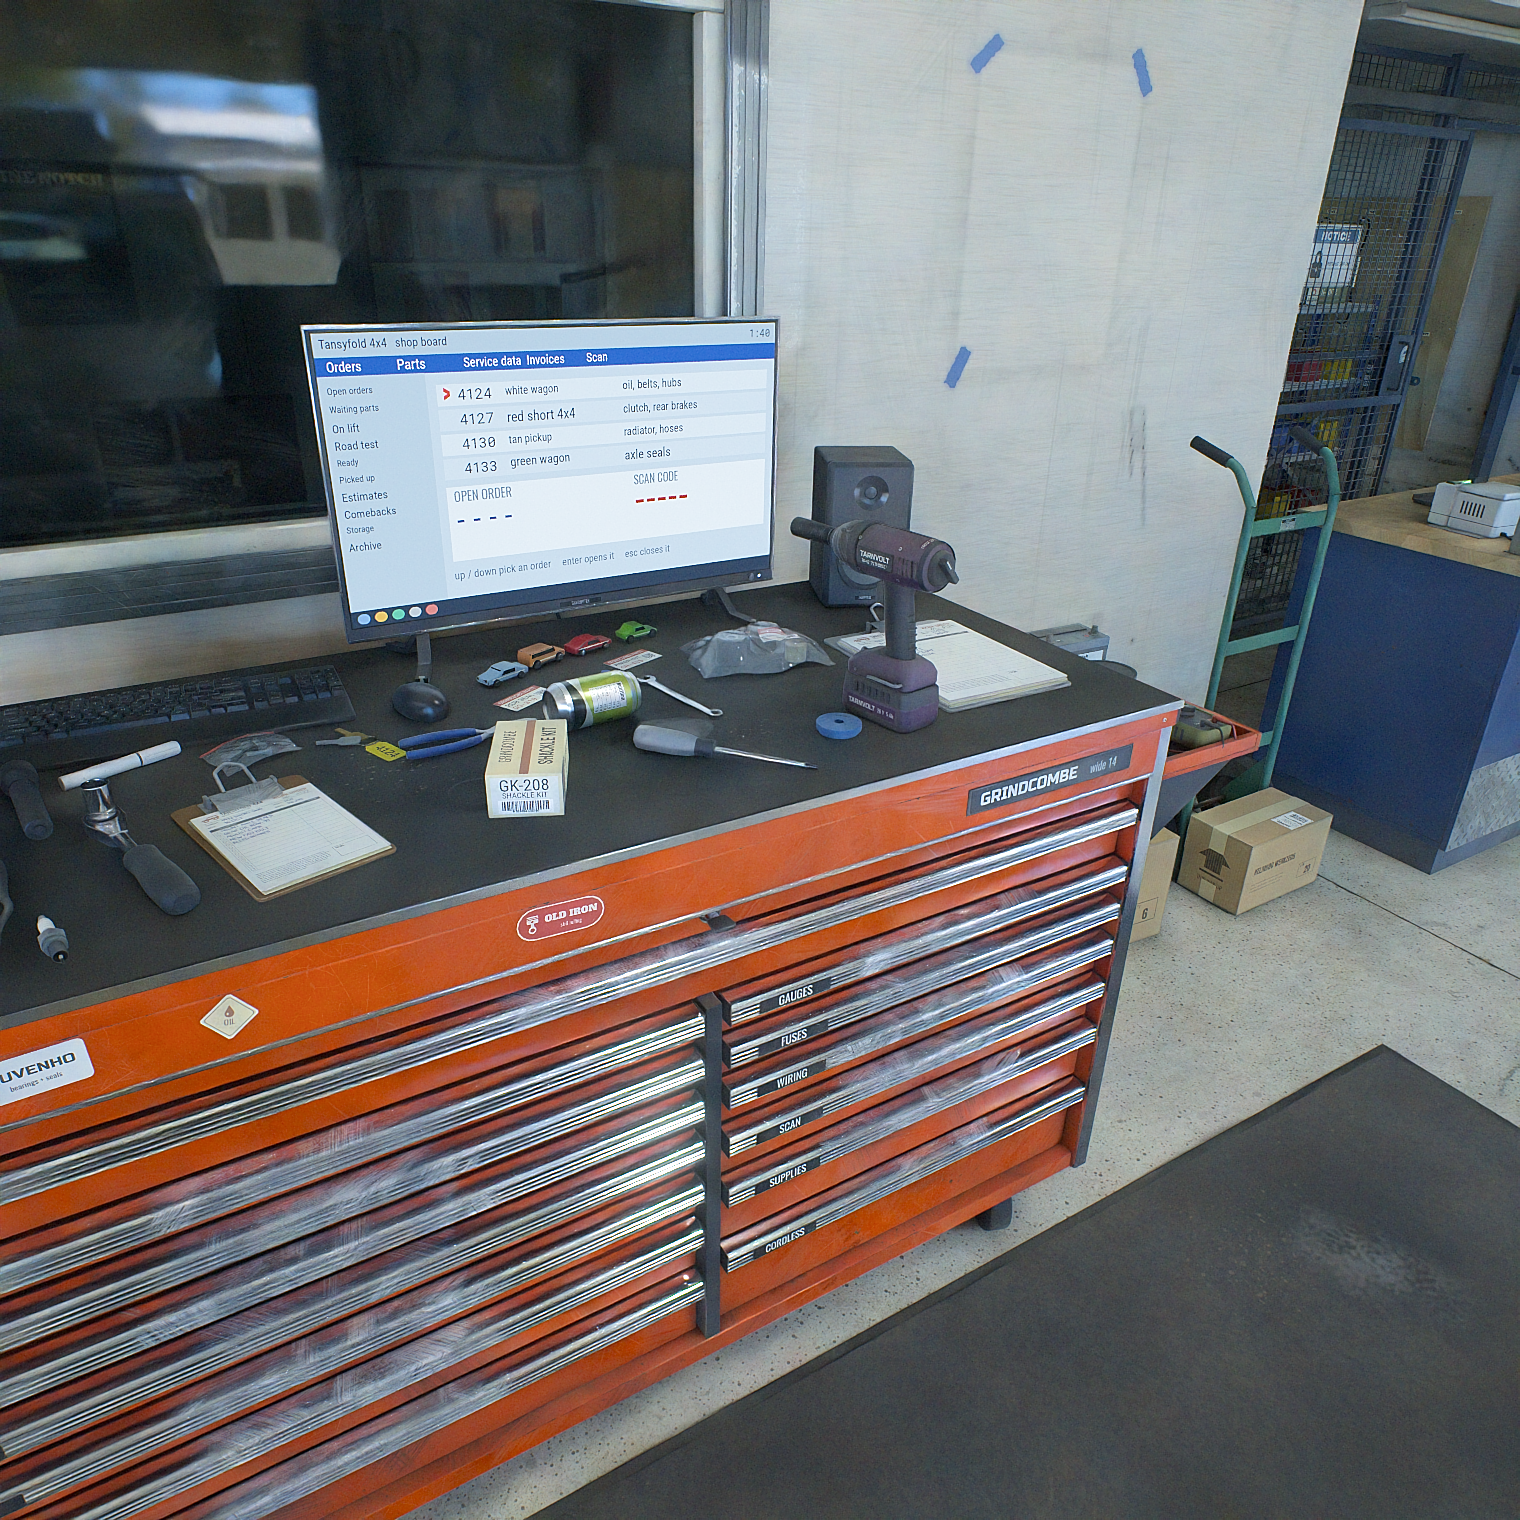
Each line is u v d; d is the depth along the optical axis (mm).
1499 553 2909
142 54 4331
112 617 1790
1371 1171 2216
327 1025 1099
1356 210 6253
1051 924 1706
